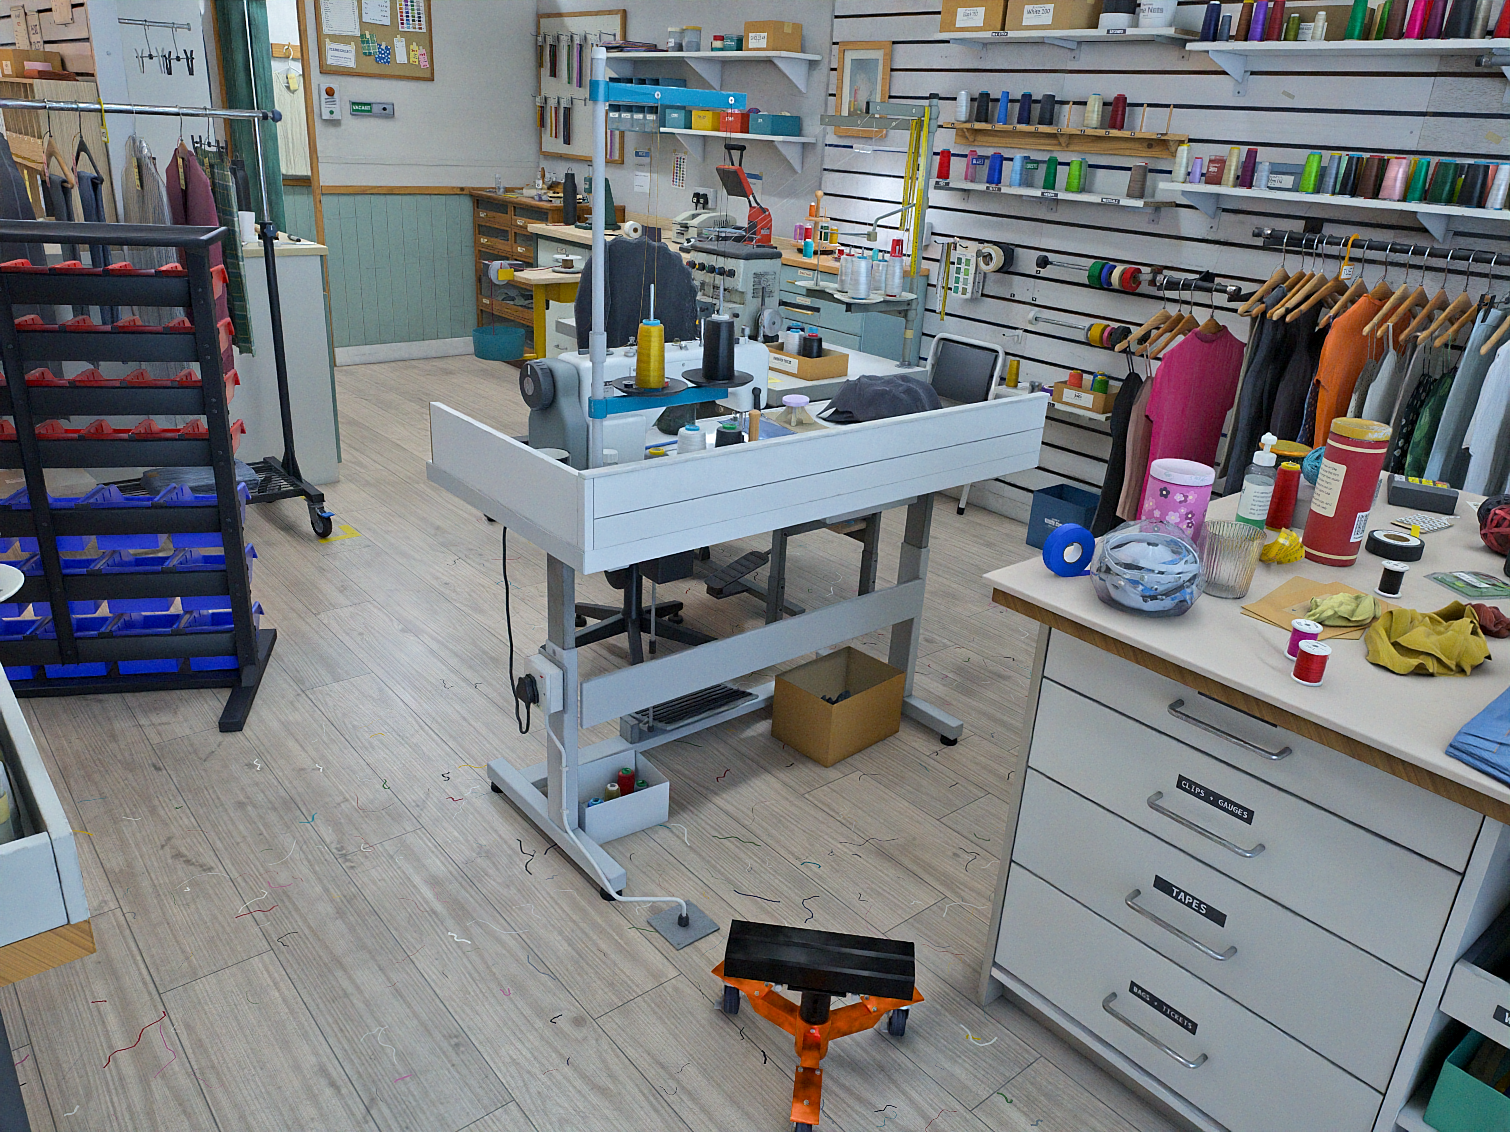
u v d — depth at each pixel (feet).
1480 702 4.243
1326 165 10.674
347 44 18.792
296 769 8.173
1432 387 9.375
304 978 6.246
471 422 6.537
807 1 15.478
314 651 9.921
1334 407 9.788
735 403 7.580
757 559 11.266
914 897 7.201
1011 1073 5.893
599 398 5.677
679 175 18.425
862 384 8.426
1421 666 4.430
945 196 14.240
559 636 6.817
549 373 6.564
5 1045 3.377
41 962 3.201
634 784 7.948
